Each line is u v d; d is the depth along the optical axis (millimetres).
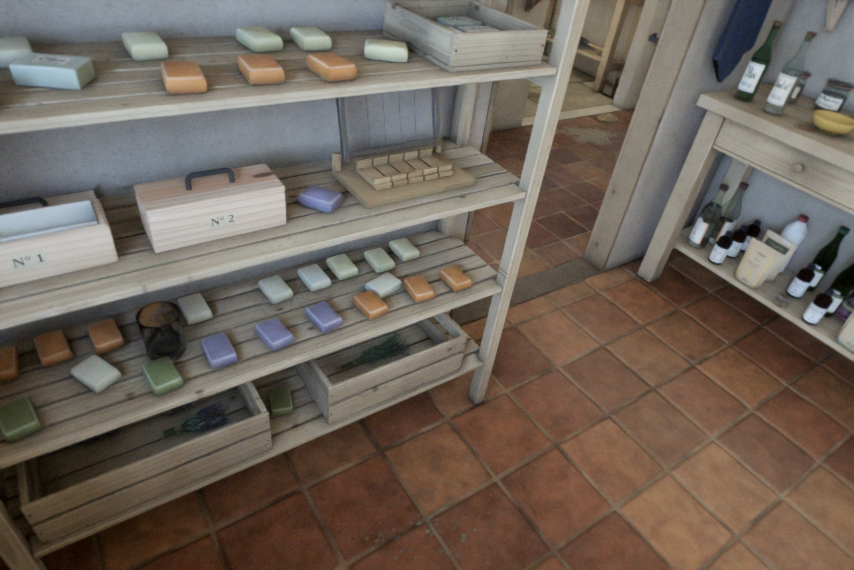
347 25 1224
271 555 1382
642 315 2337
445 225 1705
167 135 1142
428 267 1577
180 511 1443
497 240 2672
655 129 2146
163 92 824
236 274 1436
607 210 2444
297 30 1071
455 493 1579
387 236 1668
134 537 1376
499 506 1562
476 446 1714
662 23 4121
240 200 1036
